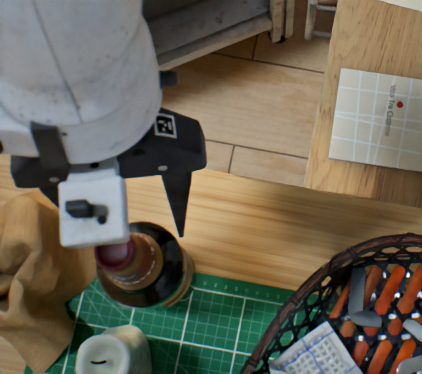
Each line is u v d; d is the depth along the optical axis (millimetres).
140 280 629
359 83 1084
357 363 776
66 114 449
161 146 552
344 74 1086
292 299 757
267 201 865
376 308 793
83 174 507
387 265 808
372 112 1073
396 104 1078
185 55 1531
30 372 805
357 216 864
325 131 1070
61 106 444
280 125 1643
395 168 1059
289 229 858
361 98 1078
